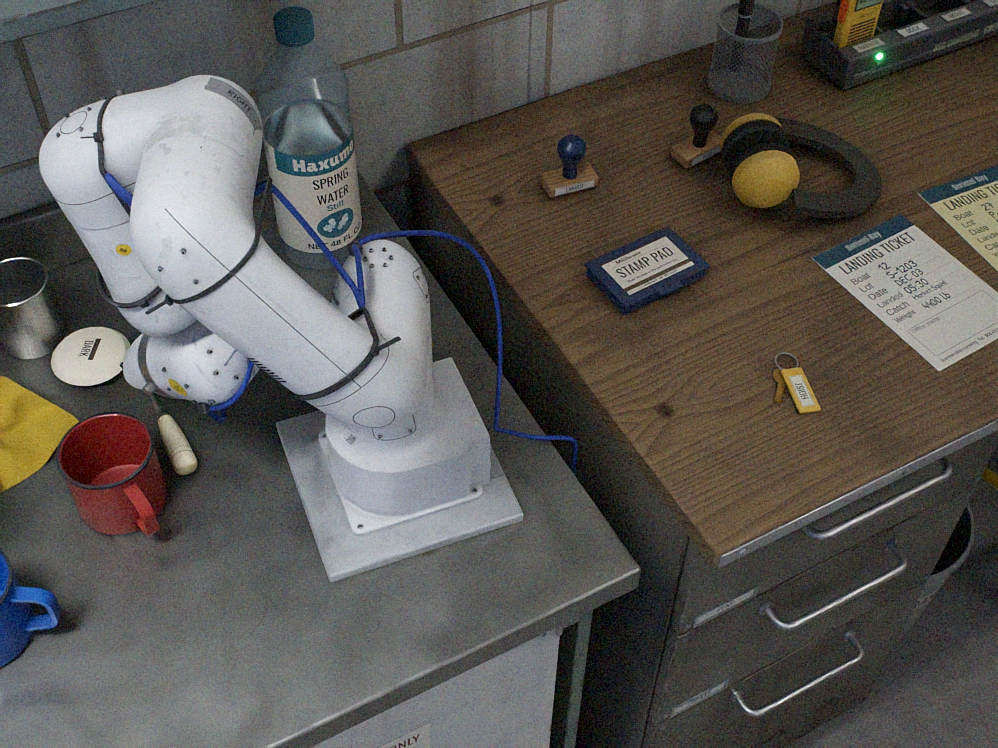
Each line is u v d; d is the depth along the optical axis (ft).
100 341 4.309
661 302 4.555
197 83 2.932
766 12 5.243
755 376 4.328
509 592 3.763
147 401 4.231
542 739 4.847
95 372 4.233
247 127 2.923
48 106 4.238
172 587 3.763
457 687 4.147
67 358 4.261
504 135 5.168
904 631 6.700
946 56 5.555
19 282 4.352
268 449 4.104
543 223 4.823
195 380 3.462
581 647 4.508
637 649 4.859
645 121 5.237
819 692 5.813
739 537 3.898
